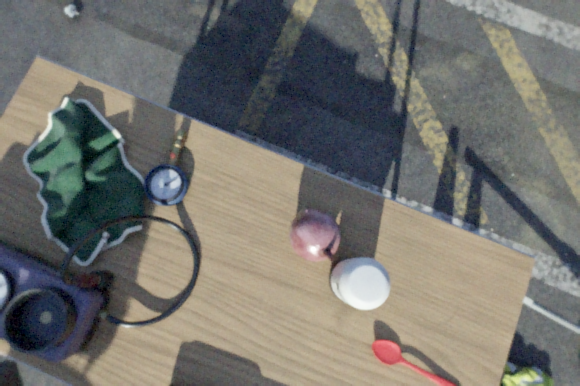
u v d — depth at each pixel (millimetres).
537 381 1248
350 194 616
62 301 489
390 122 1444
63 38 1489
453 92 1469
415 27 1516
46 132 626
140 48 1486
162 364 567
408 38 1507
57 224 571
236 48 1491
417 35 1509
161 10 1516
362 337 577
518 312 587
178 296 585
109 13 1511
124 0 1522
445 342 577
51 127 624
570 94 1473
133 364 566
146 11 1514
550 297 1336
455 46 1503
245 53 1487
